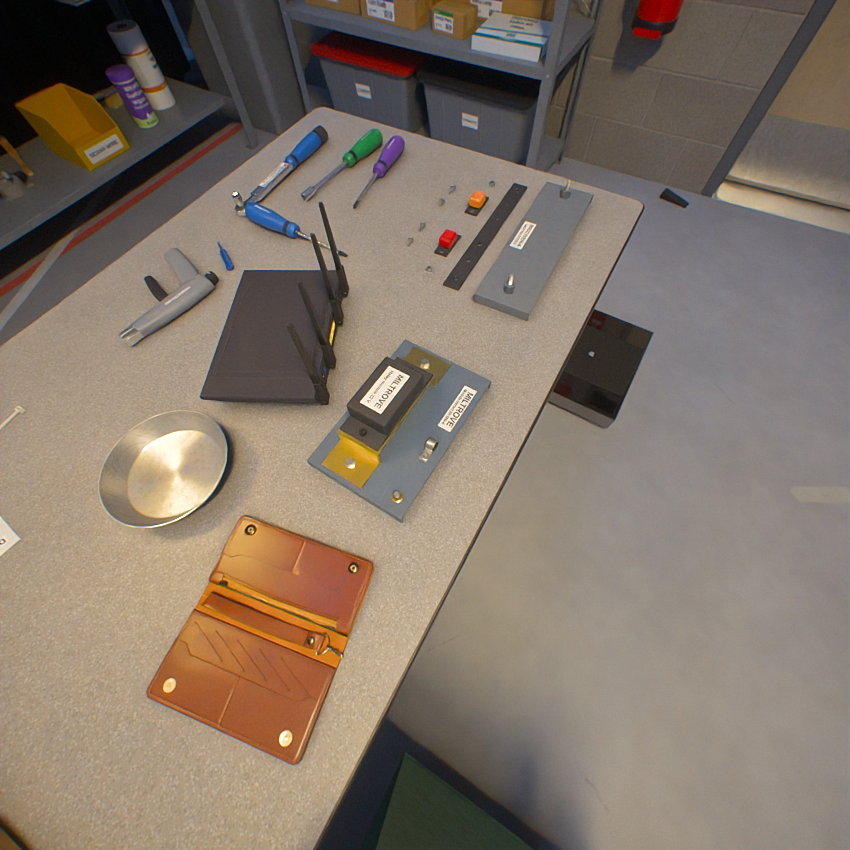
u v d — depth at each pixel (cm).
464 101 170.6
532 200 76.6
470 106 171.0
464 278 66.8
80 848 35.9
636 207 75.1
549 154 193.8
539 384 57.4
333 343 60.3
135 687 41.3
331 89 198.0
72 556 47.5
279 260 70.3
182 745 39.0
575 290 65.7
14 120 197.8
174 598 45.1
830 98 161.1
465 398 54.6
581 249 70.1
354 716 39.8
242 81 207.2
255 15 183.6
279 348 54.9
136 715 40.2
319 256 50.9
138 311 65.4
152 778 37.9
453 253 70.2
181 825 36.4
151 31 226.1
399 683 41.1
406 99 184.8
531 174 80.5
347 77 188.8
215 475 50.6
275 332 56.2
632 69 170.6
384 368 50.4
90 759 38.7
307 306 47.5
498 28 150.4
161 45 231.6
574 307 64.0
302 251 71.3
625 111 182.5
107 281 68.7
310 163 83.8
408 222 74.3
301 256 70.7
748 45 150.3
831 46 151.4
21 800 37.4
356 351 60.7
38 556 47.6
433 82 169.1
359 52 182.3
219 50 183.9
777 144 178.2
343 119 91.5
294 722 39.0
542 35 146.9
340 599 43.9
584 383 130.1
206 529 48.7
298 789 37.3
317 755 38.4
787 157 179.8
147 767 38.3
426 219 74.6
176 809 36.9
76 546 48.0
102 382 59.0
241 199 73.8
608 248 70.1
